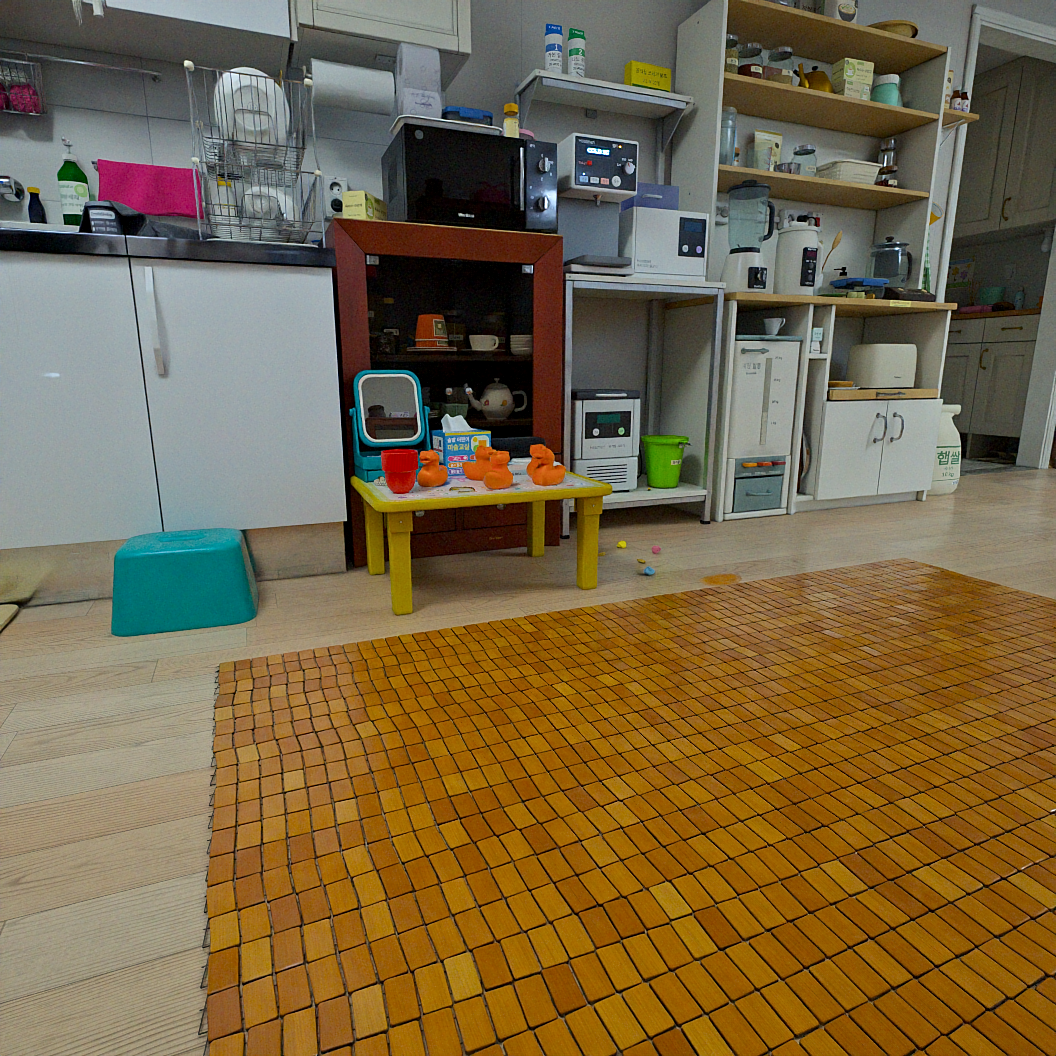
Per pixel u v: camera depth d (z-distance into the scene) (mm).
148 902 722
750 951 653
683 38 2459
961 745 1011
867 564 1950
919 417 2770
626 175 2081
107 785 925
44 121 1865
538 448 1797
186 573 1470
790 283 2488
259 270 1600
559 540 2175
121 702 1157
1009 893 725
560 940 670
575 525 2469
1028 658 1315
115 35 1787
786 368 2488
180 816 861
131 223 1572
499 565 1965
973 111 4079
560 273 1990
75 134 1896
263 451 1687
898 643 1387
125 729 1070
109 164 1893
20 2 1626
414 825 836
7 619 1509
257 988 615
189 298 1557
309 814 856
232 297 1590
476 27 2241
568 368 2145
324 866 766
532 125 2377
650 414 2761
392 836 817
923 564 1950
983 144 4042
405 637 1422
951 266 4658
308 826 833
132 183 1925
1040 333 3778
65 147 1894
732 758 982
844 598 1665
